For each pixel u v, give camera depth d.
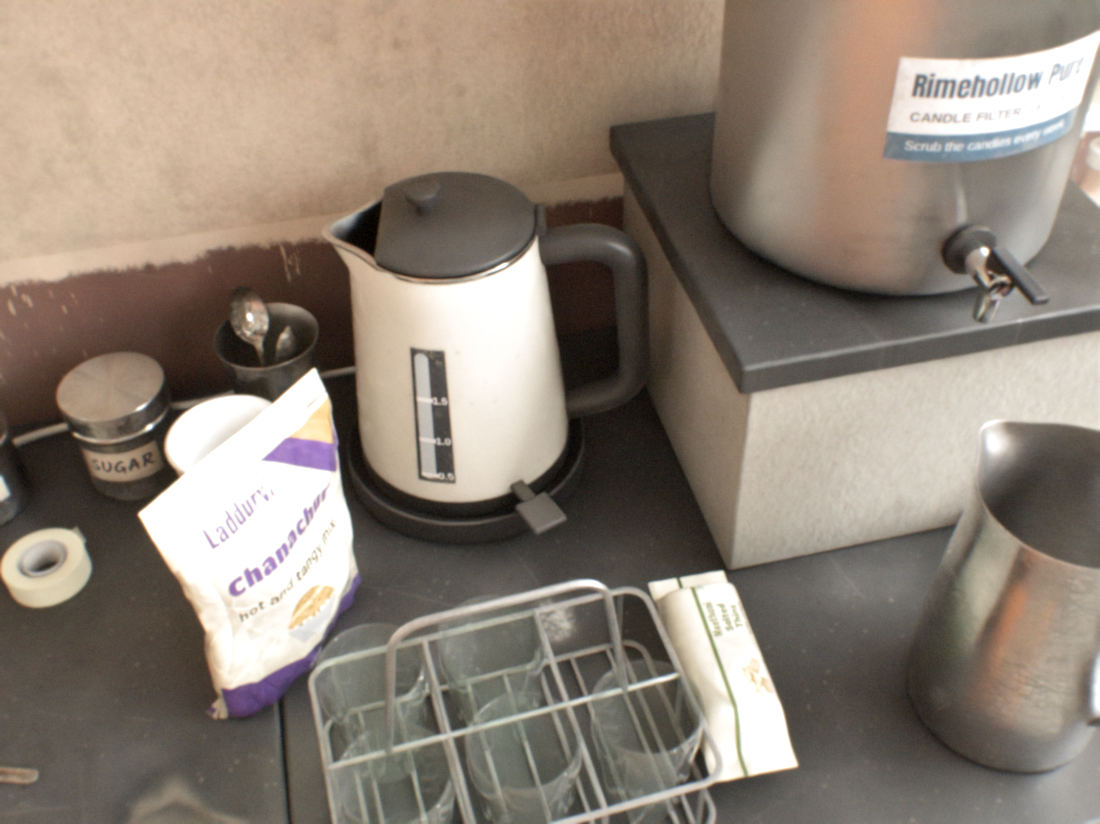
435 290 0.737
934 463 0.802
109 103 0.803
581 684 0.761
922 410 0.763
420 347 0.763
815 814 0.695
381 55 0.825
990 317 0.686
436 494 0.837
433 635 0.723
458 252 0.737
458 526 0.839
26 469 0.896
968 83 0.622
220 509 0.659
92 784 0.719
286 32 0.799
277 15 0.790
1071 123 0.672
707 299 0.732
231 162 0.852
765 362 0.687
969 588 0.653
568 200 0.941
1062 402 0.790
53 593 0.814
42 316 0.900
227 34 0.791
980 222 0.686
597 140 0.911
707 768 0.719
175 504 0.641
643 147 0.865
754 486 0.774
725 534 0.817
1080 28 0.621
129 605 0.819
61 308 0.899
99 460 0.862
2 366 0.921
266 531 0.684
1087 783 0.706
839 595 0.813
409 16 0.812
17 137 0.804
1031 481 0.697
